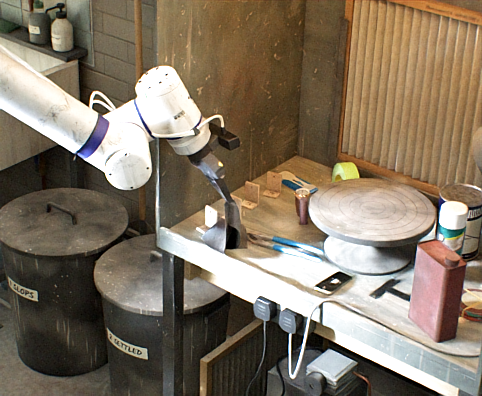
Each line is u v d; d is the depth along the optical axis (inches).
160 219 108.27
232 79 109.94
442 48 106.85
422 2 105.70
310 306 99.42
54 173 165.81
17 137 144.50
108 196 146.88
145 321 126.40
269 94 116.07
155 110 96.71
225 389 121.70
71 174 157.54
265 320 105.22
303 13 116.01
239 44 108.90
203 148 100.66
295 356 115.79
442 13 104.78
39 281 137.18
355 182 108.94
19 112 89.00
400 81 111.17
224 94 109.72
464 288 102.15
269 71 114.63
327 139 120.81
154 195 153.22
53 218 140.93
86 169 160.60
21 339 145.07
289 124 121.17
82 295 138.92
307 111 121.11
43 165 164.97
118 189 157.70
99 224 140.10
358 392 112.64
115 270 131.17
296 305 100.51
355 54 113.77
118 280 129.36
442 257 92.81
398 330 96.18
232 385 122.39
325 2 114.12
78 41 150.60
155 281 129.18
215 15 104.35
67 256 134.33
